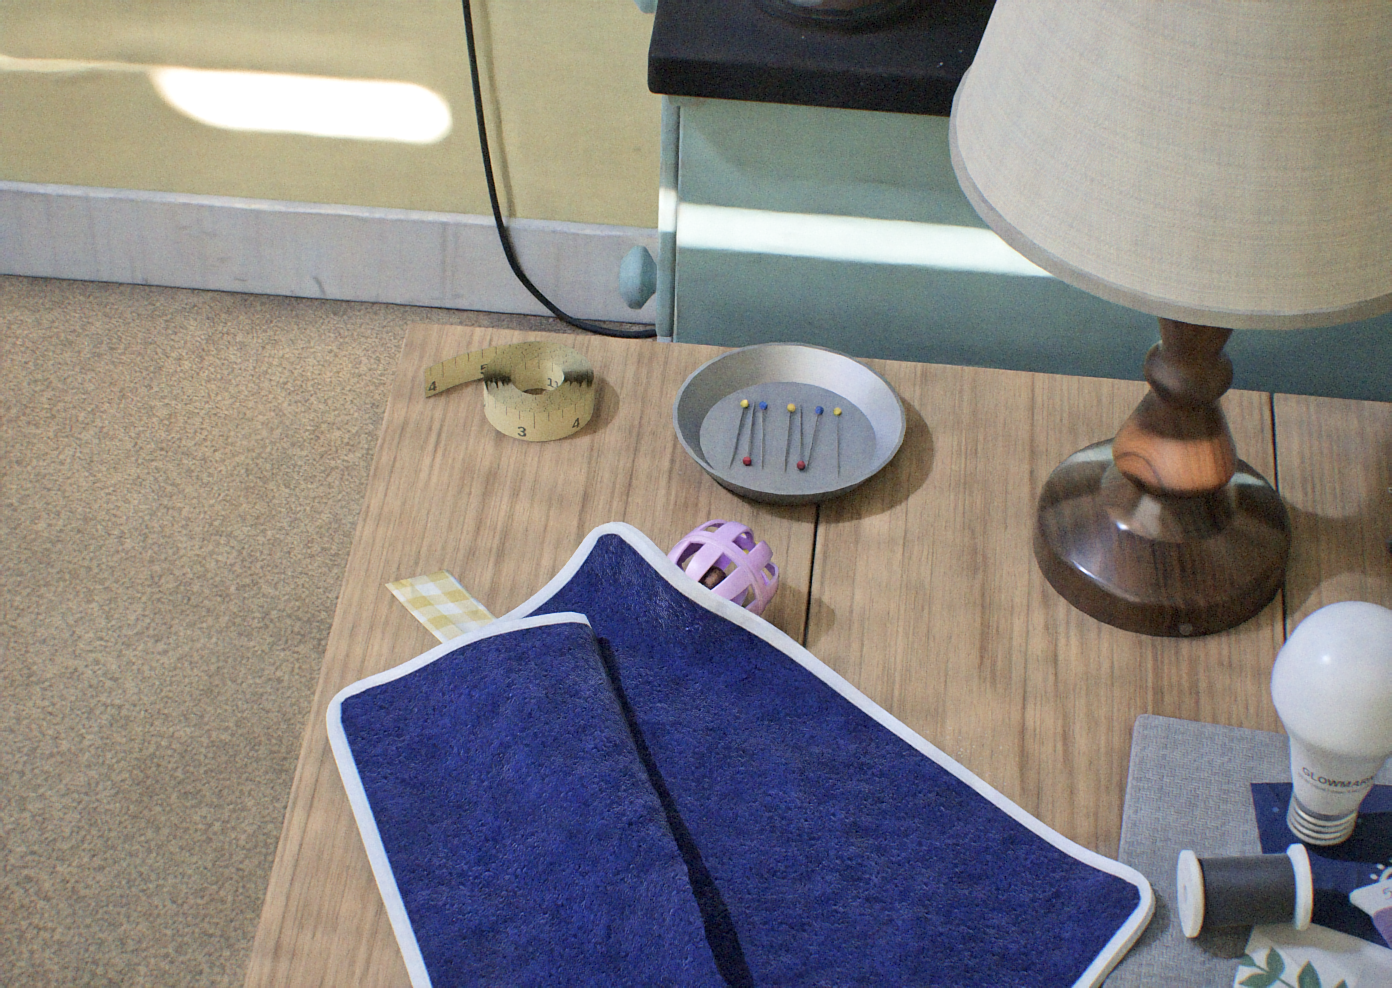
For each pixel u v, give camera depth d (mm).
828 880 1237
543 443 1424
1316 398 1462
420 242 2626
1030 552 1381
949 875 1241
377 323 2654
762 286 1536
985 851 1250
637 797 1241
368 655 1325
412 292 2661
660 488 1405
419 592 1351
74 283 2683
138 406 2570
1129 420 1343
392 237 2625
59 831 2237
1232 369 1316
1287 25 1117
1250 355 1535
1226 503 1355
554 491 1401
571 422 1425
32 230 2654
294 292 2672
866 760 1284
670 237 1541
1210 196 1150
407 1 2491
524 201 2607
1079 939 1212
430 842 1245
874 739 1291
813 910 1226
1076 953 1207
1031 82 1181
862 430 1430
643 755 1282
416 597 1349
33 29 2538
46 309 2657
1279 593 1367
